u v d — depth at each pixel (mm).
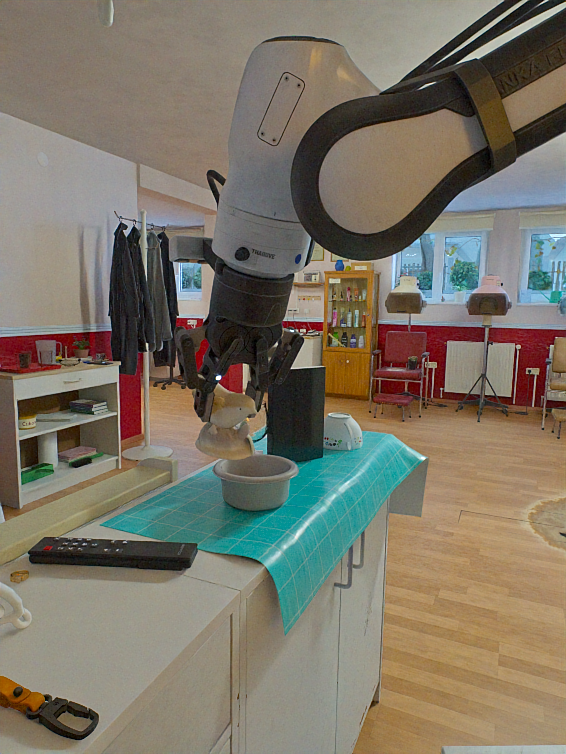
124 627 560
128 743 458
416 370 5562
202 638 559
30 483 2990
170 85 2580
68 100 2796
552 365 5263
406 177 312
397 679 1597
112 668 497
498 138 299
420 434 4661
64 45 2194
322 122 325
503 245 5754
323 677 986
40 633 547
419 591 2092
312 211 338
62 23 2020
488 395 5996
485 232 5981
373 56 2243
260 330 515
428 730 1407
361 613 1234
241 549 729
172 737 523
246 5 1876
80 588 634
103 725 430
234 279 461
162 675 495
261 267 445
